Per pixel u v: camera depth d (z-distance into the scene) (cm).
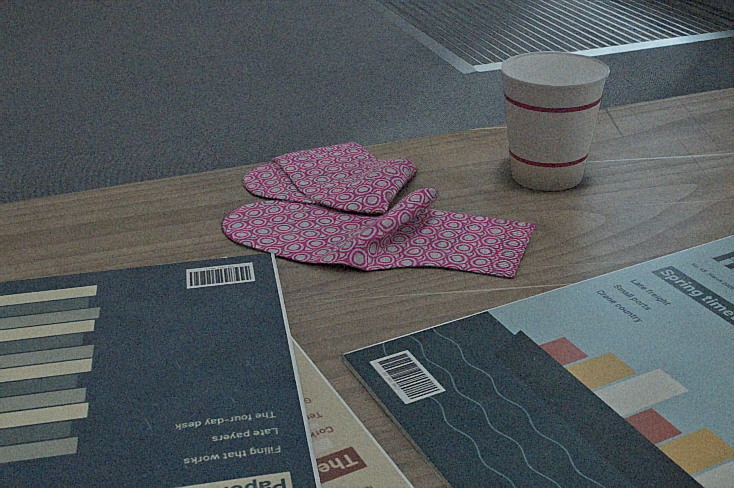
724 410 45.4
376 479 41.9
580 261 59.0
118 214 66.3
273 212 65.5
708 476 41.5
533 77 69.6
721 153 73.0
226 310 53.3
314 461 42.2
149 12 278.3
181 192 69.2
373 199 65.3
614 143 75.2
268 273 56.8
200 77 225.2
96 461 42.5
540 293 55.8
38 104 211.6
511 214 64.8
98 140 192.1
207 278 56.4
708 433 44.0
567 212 64.9
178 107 207.7
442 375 48.4
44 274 59.2
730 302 53.7
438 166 72.1
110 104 210.5
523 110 65.1
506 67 67.4
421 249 60.2
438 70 225.4
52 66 235.5
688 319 52.3
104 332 51.6
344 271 58.6
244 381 47.4
